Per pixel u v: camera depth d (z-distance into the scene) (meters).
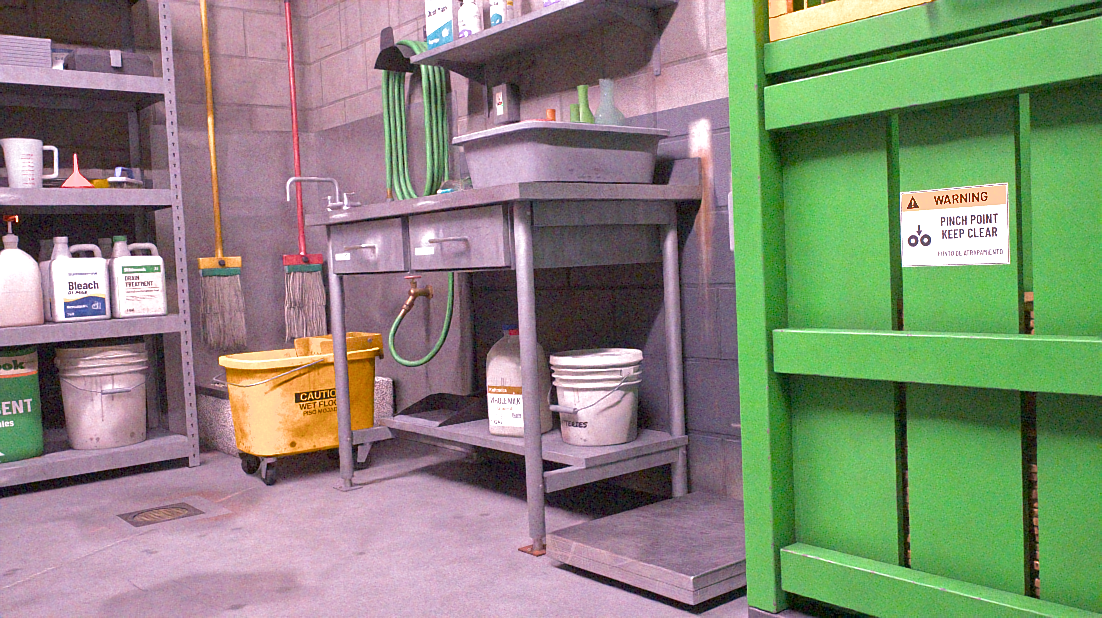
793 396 1.598
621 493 2.849
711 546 2.033
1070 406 1.258
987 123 1.316
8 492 3.259
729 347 2.553
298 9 4.285
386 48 3.494
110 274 3.492
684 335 2.675
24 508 3.016
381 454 3.616
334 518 2.717
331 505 2.869
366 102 3.957
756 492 1.596
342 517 2.724
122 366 3.457
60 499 3.117
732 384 2.554
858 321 1.493
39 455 3.365
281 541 2.510
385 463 3.446
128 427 3.487
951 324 1.376
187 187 3.982
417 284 3.743
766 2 1.552
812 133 1.534
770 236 1.565
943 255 1.378
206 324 3.975
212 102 3.976
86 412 3.419
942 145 1.368
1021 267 1.306
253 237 4.163
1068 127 1.236
